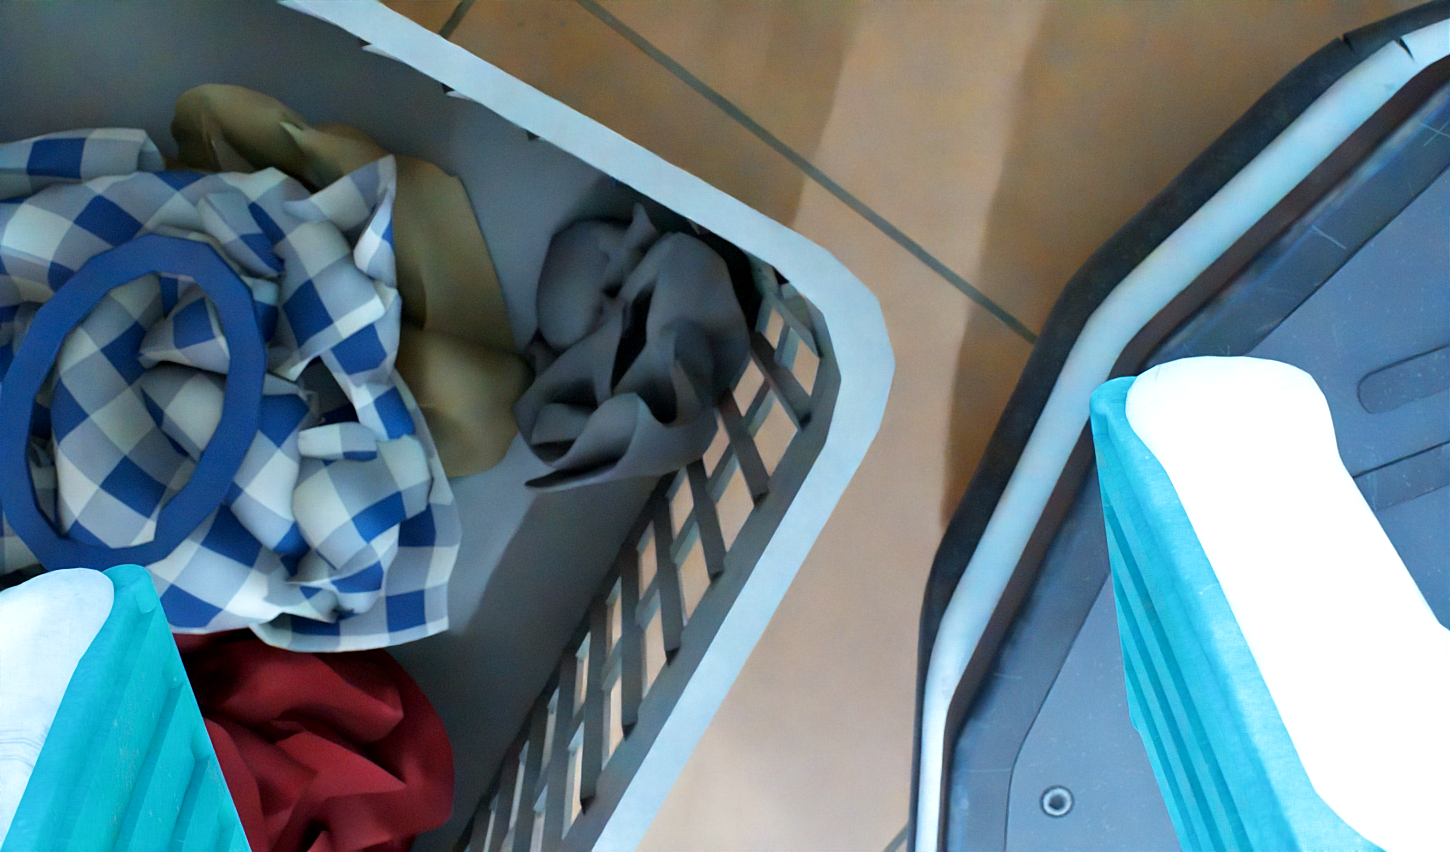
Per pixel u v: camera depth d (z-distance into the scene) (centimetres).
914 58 78.7
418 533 75.0
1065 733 55.0
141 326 72.0
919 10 78.5
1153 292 61.5
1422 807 9.5
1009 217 79.1
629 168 53.1
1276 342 53.2
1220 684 11.0
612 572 80.4
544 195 80.2
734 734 82.6
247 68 80.6
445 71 53.2
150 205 72.4
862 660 81.8
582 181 80.0
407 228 76.9
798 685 82.2
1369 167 52.7
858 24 78.7
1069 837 55.4
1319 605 11.0
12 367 69.8
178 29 80.7
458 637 82.7
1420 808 9.5
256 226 72.3
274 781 75.9
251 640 76.6
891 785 82.3
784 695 82.3
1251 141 68.2
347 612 74.4
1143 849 55.2
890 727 82.0
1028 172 78.9
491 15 79.9
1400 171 52.5
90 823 12.3
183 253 69.3
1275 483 12.1
